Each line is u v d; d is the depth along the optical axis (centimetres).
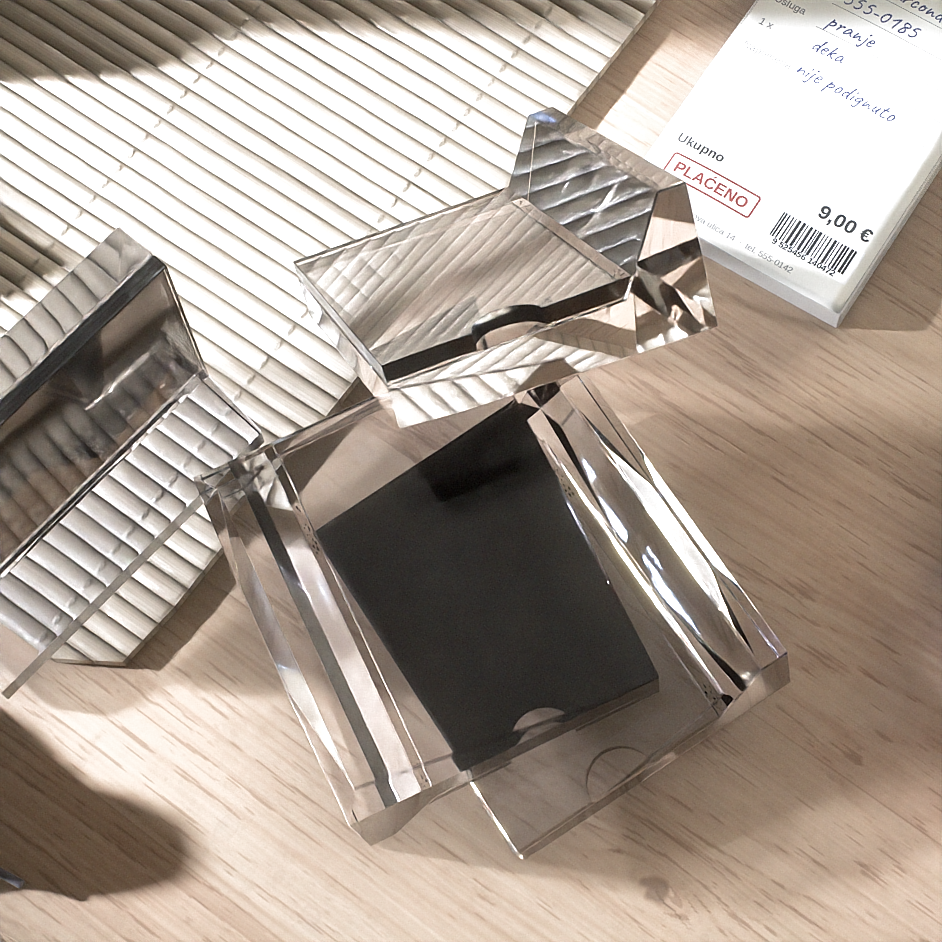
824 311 58.4
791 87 60.7
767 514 56.9
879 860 53.4
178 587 56.2
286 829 54.1
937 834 53.6
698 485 57.3
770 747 54.5
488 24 62.5
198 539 56.7
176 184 60.8
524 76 61.8
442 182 60.6
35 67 62.4
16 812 54.5
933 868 53.2
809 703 54.9
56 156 61.3
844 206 59.3
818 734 54.6
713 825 53.8
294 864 53.8
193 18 62.9
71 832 54.2
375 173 60.7
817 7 61.7
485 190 60.4
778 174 59.7
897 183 59.5
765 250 58.9
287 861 53.8
